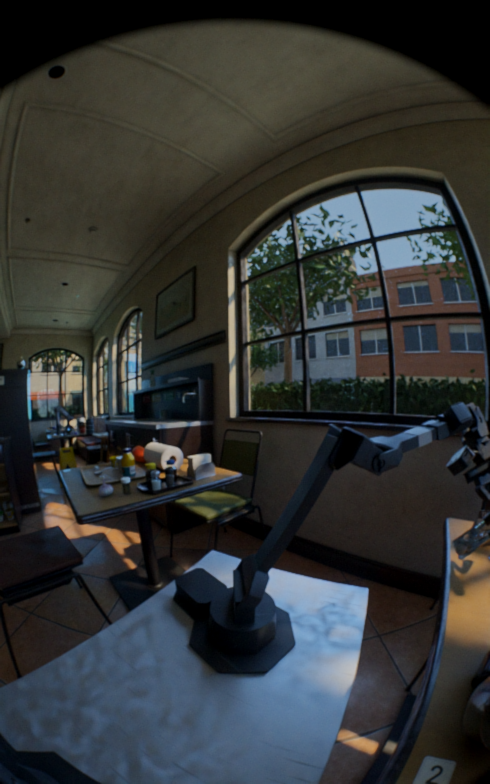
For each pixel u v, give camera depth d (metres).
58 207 1.269
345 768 0.217
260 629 0.327
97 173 1.034
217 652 0.333
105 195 1.335
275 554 0.345
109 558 1.467
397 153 0.576
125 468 1.027
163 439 1.750
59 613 0.869
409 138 0.453
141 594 1.124
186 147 0.964
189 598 0.445
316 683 0.255
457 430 0.342
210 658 0.318
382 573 1.124
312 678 0.267
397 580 1.053
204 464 1.072
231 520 1.339
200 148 0.989
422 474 0.982
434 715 0.084
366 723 0.368
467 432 0.337
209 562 0.644
